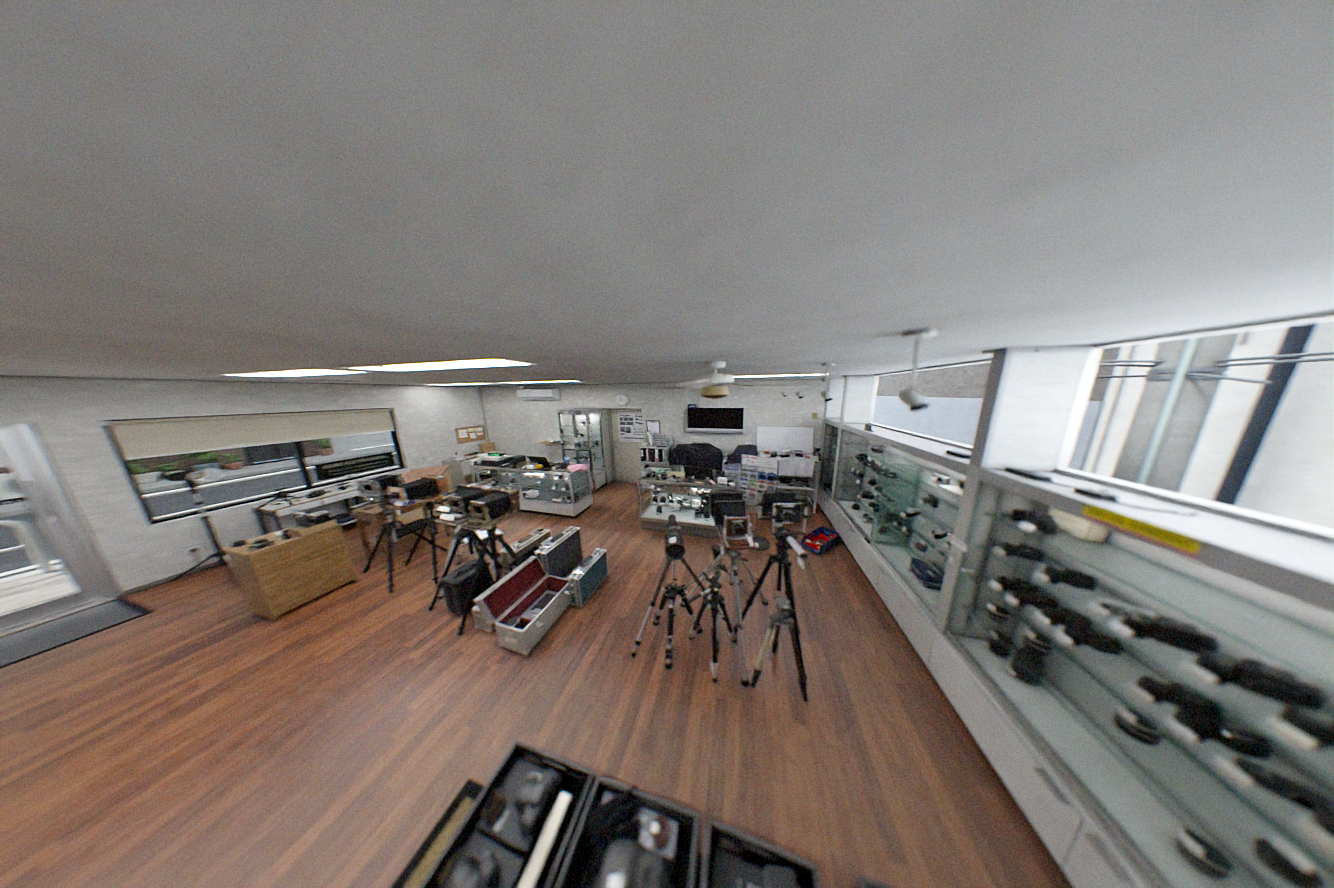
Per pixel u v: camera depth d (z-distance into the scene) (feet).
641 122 0.596
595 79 0.513
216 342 2.880
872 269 1.329
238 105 0.552
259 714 4.746
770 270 1.327
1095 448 11.424
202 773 4.007
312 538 7.248
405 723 4.591
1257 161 0.718
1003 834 3.374
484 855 2.955
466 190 0.787
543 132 0.616
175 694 5.082
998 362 4.035
